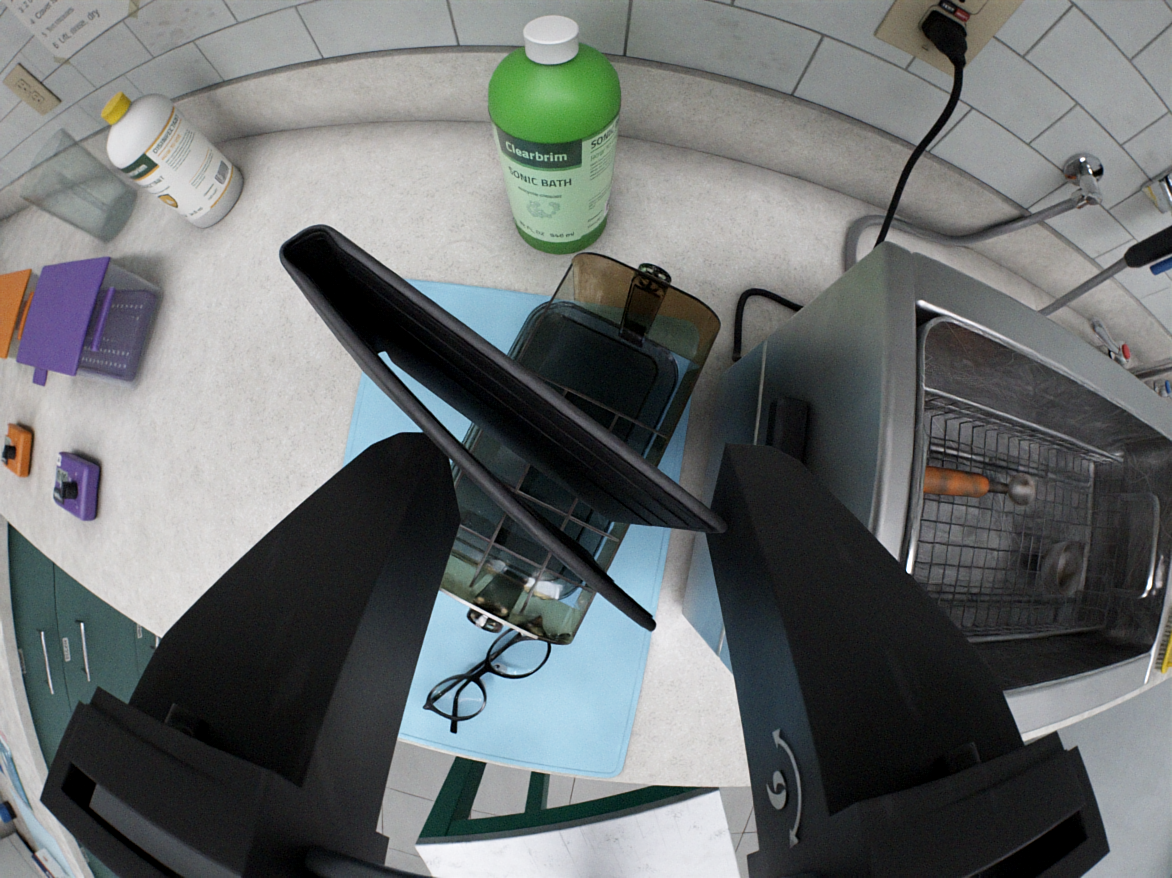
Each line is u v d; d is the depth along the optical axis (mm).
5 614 329
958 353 167
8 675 299
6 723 277
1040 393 175
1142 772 419
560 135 241
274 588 58
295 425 377
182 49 234
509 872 372
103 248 384
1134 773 447
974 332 145
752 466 88
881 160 350
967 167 316
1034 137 234
